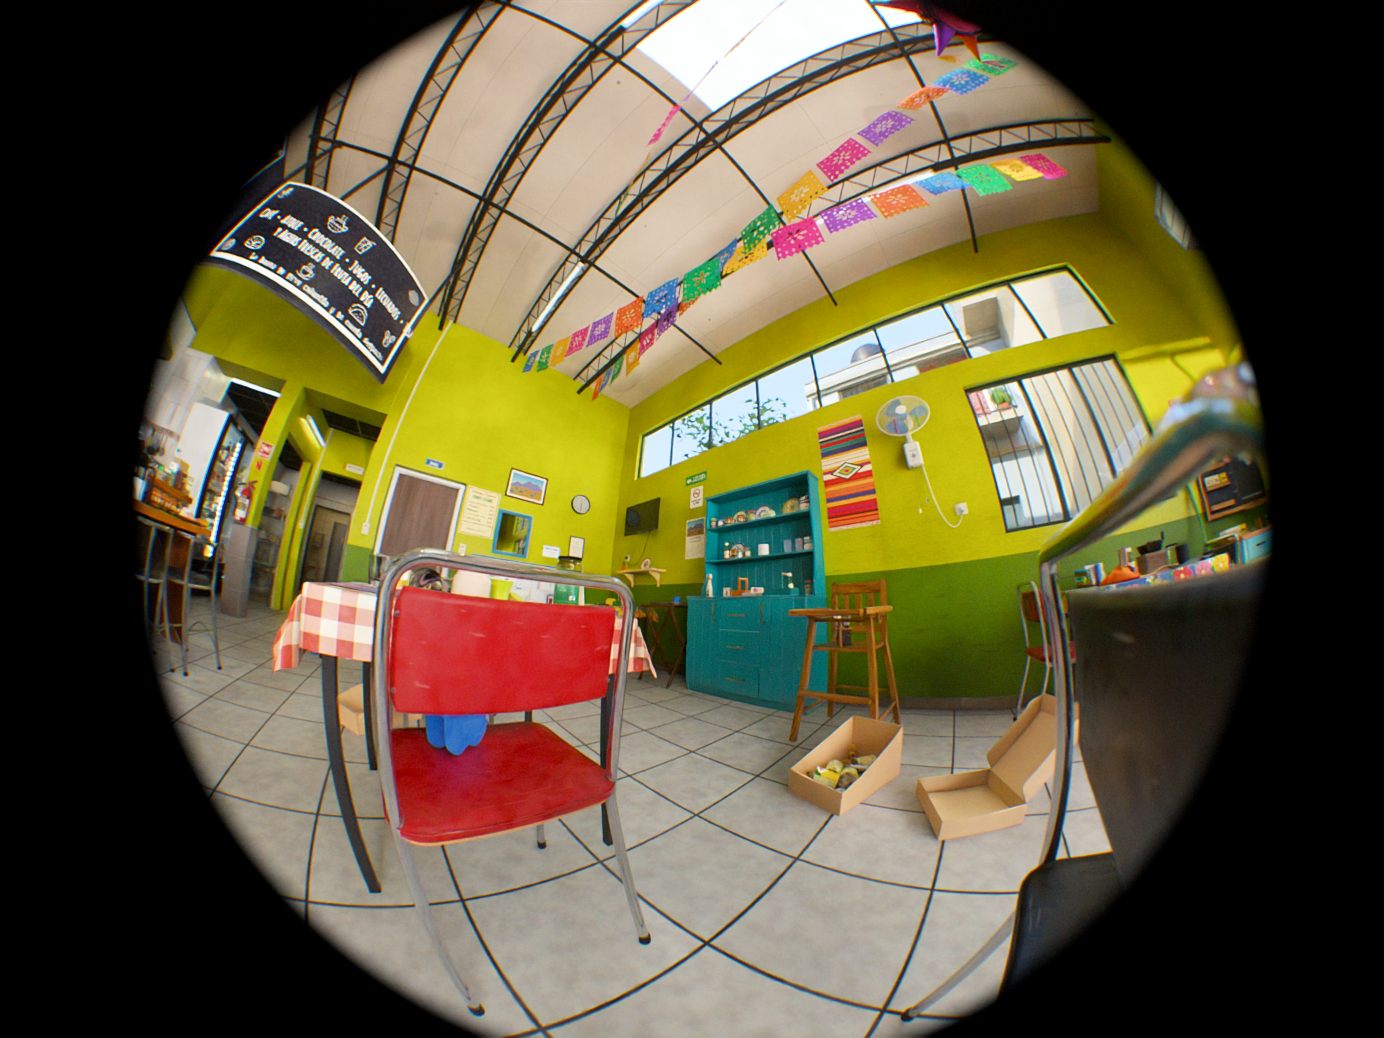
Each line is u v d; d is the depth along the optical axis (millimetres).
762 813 854
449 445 3154
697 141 1482
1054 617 203
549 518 4065
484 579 705
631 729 1646
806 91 1012
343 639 346
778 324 3518
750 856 626
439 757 376
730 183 1955
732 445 3566
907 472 2212
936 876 381
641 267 2869
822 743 1150
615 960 240
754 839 708
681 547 3736
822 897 425
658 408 4861
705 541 3498
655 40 648
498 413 3683
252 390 1494
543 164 1604
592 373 4582
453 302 2912
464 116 883
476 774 366
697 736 1598
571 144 1473
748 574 2991
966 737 1148
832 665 1858
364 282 1207
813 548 2419
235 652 593
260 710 423
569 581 441
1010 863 297
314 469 2610
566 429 4469
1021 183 1074
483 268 2565
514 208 1972
